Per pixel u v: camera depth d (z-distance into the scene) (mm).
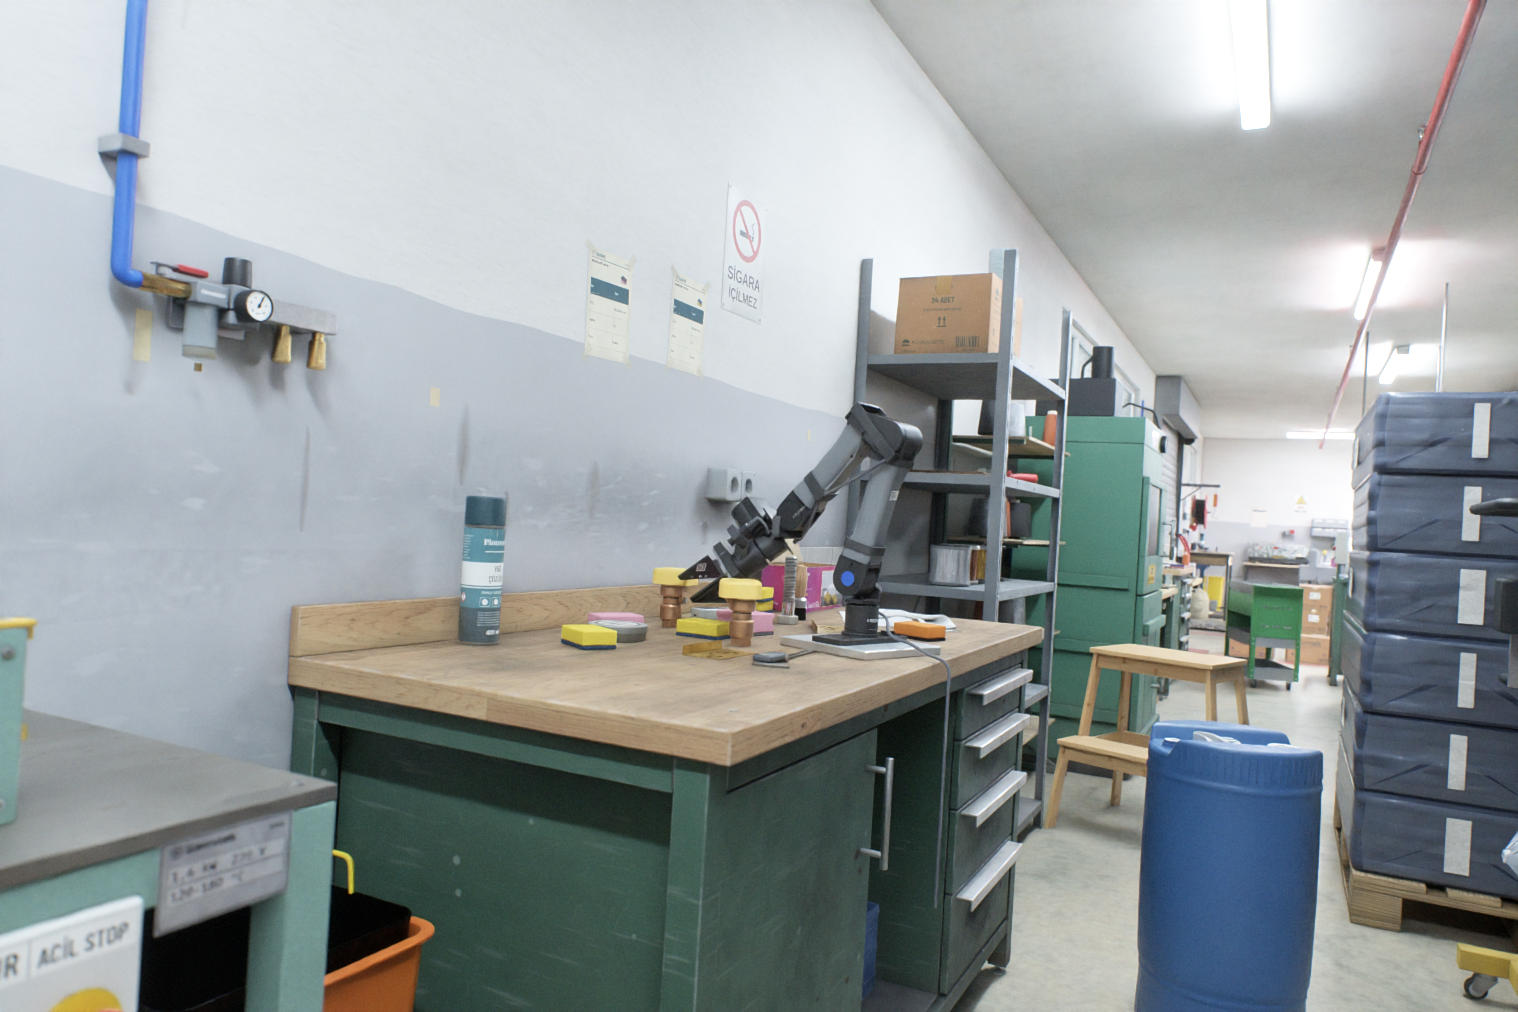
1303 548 15106
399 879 1400
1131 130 4065
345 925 1300
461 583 1650
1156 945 2219
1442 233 5131
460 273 1690
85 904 627
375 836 1422
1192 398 11240
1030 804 3720
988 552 3016
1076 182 4706
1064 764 3798
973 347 3112
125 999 645
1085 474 4700
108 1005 635
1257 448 15645
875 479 1842
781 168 2703
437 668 1400
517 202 1804
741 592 1796
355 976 1148
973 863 2194
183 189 1266
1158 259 5923
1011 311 3007
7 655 648
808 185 2854
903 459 1847
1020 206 4992
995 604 3002
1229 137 4076
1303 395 10902
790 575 2241
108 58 1179
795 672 1557
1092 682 3862
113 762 811
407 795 1398
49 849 616
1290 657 9677
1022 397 3788
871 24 3200
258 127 1352
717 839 1162
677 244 2272
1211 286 6476
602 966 1247
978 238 4375
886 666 1680
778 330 2736
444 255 1657
